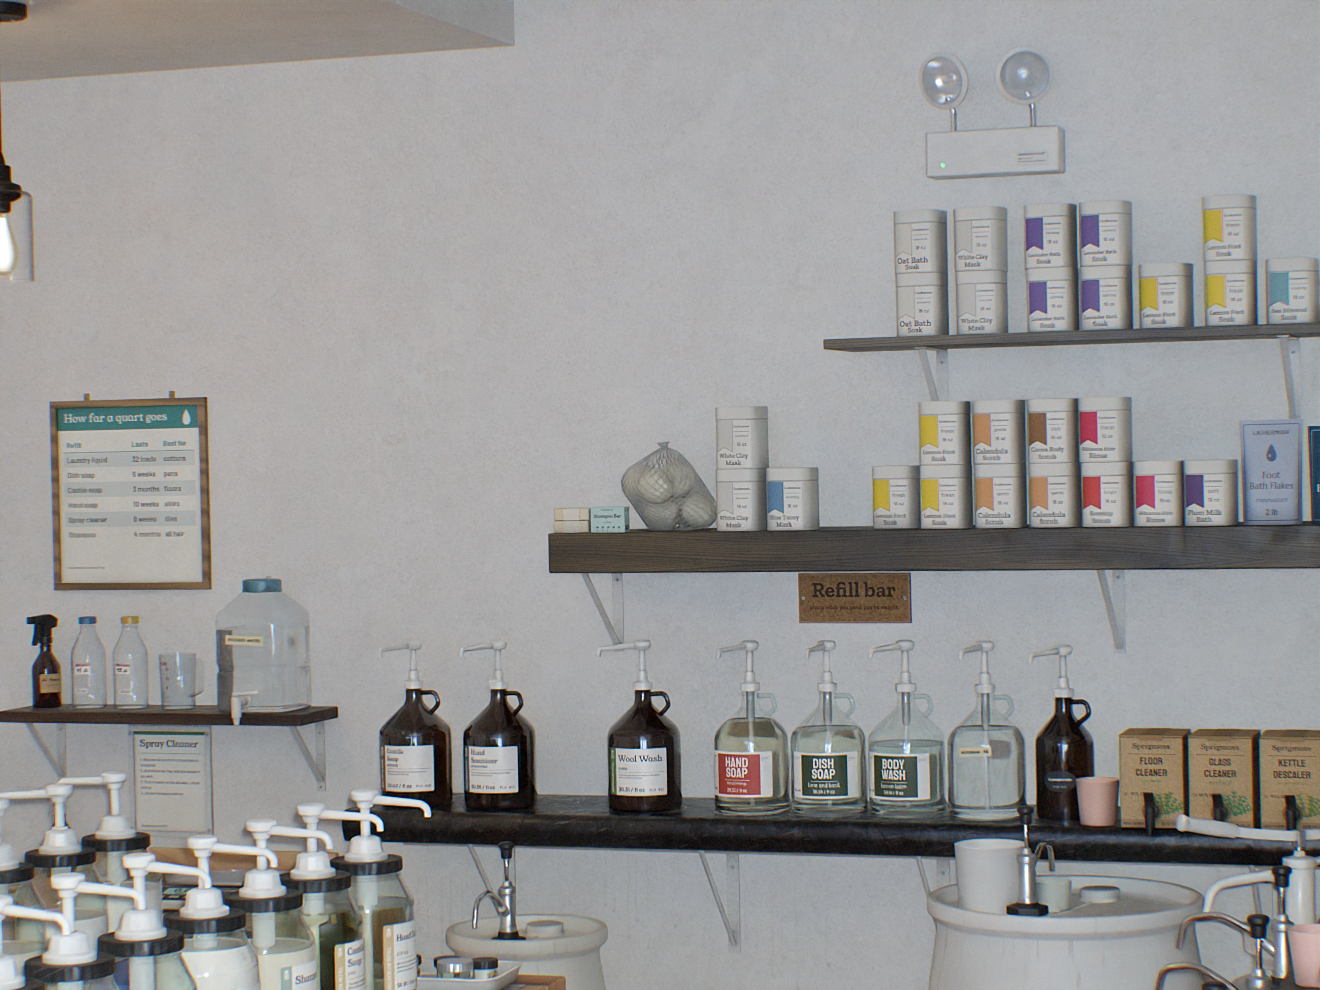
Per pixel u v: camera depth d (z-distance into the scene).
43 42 6.477
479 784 6.435
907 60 6.389
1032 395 6.314
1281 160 6.128
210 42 6.532
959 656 6.042
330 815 4.368
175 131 6.985
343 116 6.838
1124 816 5.915
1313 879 5.392
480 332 6.736
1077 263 6.110
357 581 6.853
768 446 6.513
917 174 6.387
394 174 6.799
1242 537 5.877
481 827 6.374
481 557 6.748
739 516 6.240
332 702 6.881
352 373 6.845
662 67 6.576
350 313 6.844
